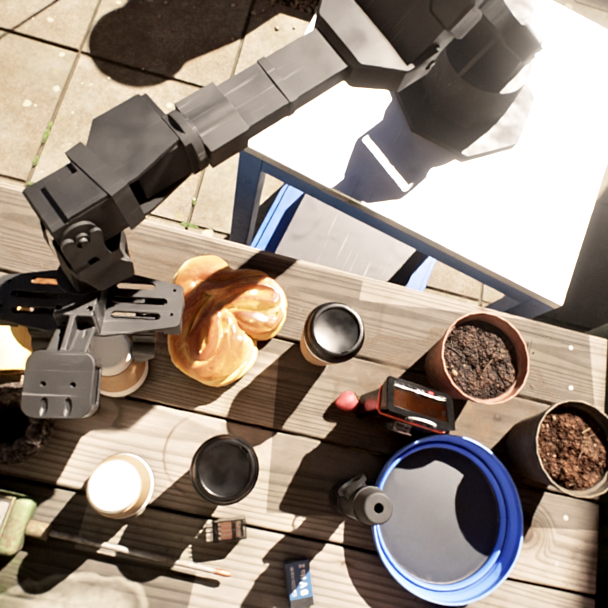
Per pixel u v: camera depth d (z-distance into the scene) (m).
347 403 0.652
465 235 0.740
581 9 2.082
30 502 0.564
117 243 0.418
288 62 0.421
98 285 0.416
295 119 0.741
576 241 0.769
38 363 0.391
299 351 0.681
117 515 0.527
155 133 0.385
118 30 1.717
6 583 0.565
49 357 0.393
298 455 0.648
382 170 0.744
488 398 0.629
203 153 0.394
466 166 0.769
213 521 0.596
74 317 0.416
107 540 0.591
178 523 0.607
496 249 0.743
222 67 1.746
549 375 0.731
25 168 1.551
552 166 0.795
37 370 0.390
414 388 0.590
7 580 0.566
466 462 0.678
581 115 0.828
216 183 1.641
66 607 0.571
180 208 1.602
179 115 0.387
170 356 0.652
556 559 0.670
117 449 0.616
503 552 0.647
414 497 0.653
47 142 1.584
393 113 0.771
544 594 0.656
